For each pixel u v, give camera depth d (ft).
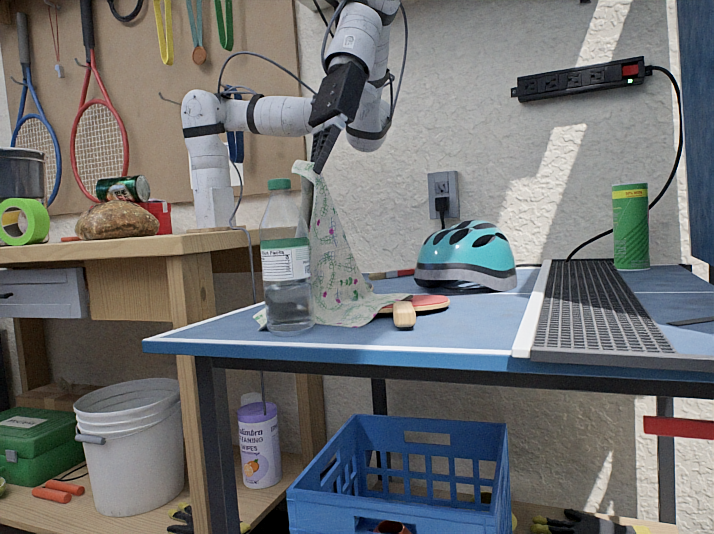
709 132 2.818
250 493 4.436
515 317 2.219
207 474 2.424
